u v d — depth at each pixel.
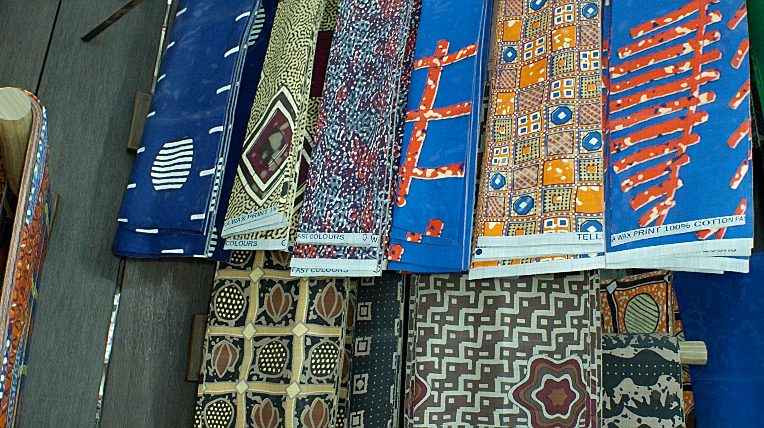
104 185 0.747
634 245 0.502
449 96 0.571
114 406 0.688
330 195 0.577
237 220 0.596
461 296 0.607
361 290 0.631
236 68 0.627
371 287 0.625
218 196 0.593
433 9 0.614
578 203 0.501
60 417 0.657
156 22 0.840
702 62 0.512
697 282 0.706
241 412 0.623
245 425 0.618
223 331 0.653
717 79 0.500
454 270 0.519
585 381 0.548
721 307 0.672
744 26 0.509
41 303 0.676
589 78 0.532
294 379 0.612
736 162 0.477
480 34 0.579
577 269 0.494
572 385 0.551
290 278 0.654
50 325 0.675
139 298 0.734
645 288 0.771
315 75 0.686
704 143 0.492
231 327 0.655
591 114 0.521
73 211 0.720
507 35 0.588
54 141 0.729
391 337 0.606
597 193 0.500
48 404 0.654
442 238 0.531
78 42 0.775
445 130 0.562
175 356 0.739
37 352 0.662
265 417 0.615
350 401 0.596
